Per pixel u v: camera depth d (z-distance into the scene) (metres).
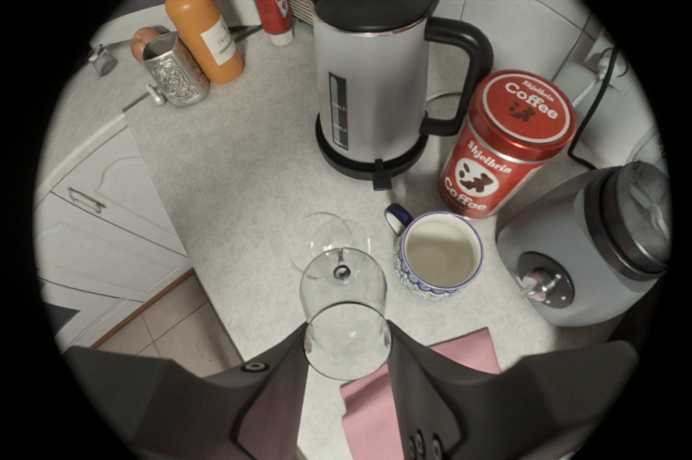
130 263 0.891
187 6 0.367
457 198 0.357
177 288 1.297
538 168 0.264
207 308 1.254
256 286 0.373
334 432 0.305
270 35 0.532
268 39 0.558
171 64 0.422
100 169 0.592
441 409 0.060
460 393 0.053
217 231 0.406
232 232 0.403
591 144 0.415
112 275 0.870
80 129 0.515
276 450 0.075
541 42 0.383
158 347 1.199
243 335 0.351
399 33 0.237
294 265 0.380
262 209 0.414
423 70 0.295
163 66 0.419
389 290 0.360
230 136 0.468
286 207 0.412
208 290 0.375
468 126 0.272
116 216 0.720
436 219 0.307
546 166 0.411
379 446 0.295
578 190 0.253
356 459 0.291
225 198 0.425
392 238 0.385
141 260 0.918
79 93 0.566
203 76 0.496
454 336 0.335
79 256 0.716
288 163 0.440
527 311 0.339
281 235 0.397
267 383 0.069
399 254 0.310
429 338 0.336
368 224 0.395
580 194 0.248
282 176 0.432
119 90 0.545
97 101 0.541
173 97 0.477
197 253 0.395
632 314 0.306
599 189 0.232
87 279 0.799
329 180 0.424
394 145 0.368
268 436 0.068
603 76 0.269
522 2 0.364
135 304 1.079
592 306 0.247
